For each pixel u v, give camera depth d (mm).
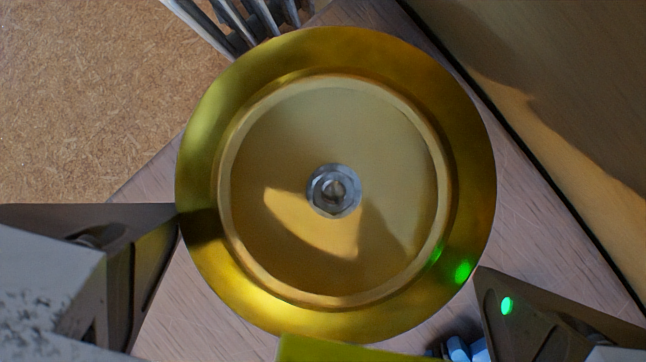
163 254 123
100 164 1086
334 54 125
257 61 127
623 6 109
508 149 241
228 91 127
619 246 227
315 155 124
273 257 125
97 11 1080
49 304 64
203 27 595
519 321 114
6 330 56
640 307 258
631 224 196
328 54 125
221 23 1007
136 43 1077
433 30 248
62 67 1086
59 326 62
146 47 1076
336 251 124
